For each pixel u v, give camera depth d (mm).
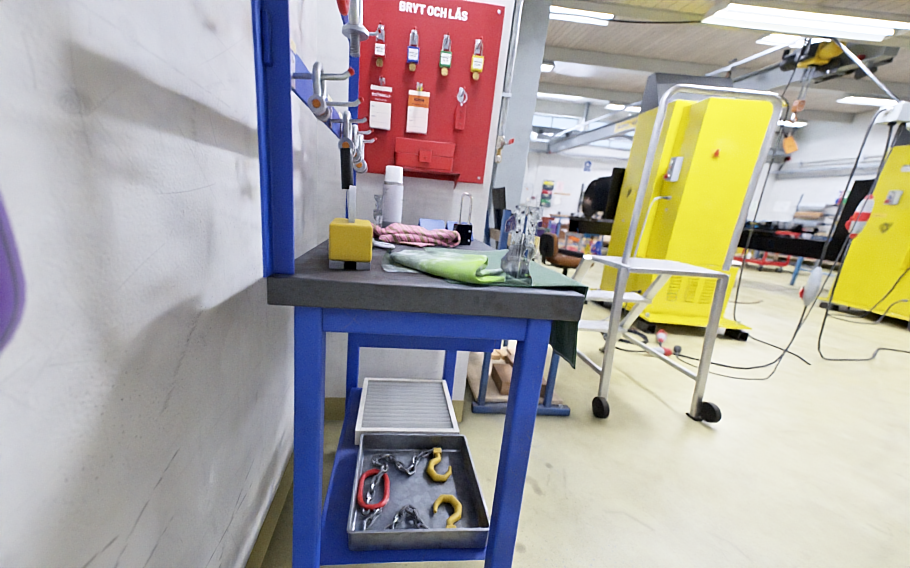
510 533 644
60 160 321
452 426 1031
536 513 1186
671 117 3166
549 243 3844
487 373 1654
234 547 770
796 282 6980
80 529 371
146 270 433
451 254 600
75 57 332
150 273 440
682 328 3371
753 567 1097
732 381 2339
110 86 370
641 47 6754
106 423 391
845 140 10004
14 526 307
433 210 1371
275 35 408
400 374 1534
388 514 778
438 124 1285
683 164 3073
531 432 595
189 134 504
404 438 964
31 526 321
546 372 2194
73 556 367
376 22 1189
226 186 617
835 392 2339
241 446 760
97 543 395
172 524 531
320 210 1330
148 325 443
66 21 323
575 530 1141
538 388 576
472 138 1309
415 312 527
